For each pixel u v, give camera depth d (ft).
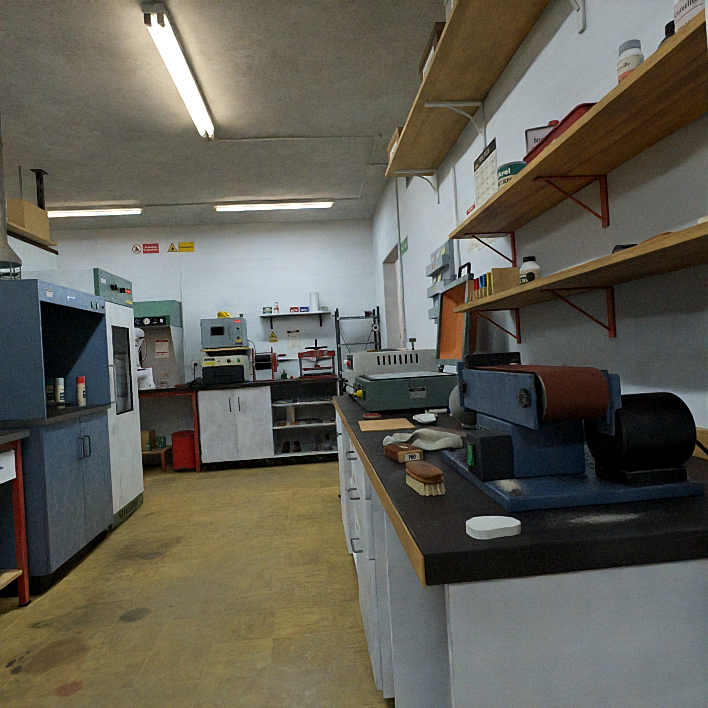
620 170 4.454
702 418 3.681
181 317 20.033
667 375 4.017
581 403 2.668
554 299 5.780
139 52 8.873
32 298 8.833
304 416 20.299
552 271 5.788
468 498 2.934
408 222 13.512
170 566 9.773
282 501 13.771
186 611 7.955
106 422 11.597
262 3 7.835
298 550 10.200
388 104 11.262
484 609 2.215
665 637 2.285
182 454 18.353
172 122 11.503
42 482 8.869
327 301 20.565
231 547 10.583
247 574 9.200
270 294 20.373
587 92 4.886
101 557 10.454
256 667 6.398
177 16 8.014
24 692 6.171
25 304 8.822
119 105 10.622
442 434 4.514
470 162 8.342
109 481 11.570
